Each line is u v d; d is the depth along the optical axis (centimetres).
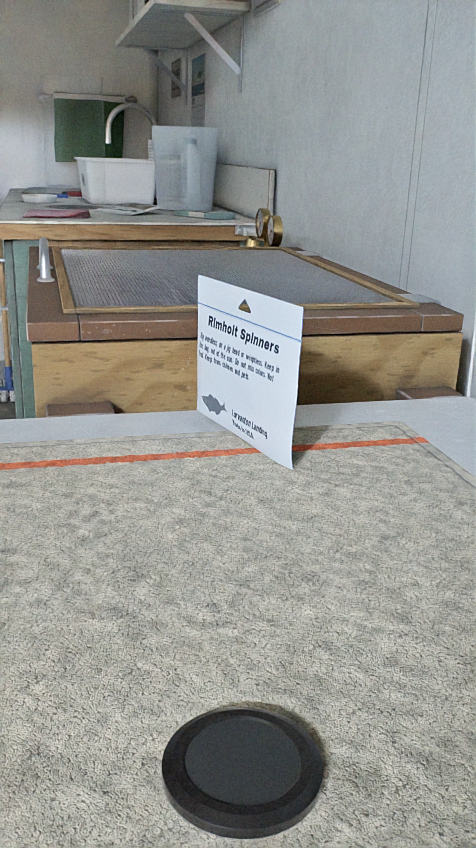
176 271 104.5
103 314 77.1
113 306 78.5
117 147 329.9
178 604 37.0
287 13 162.6
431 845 24.6
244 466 53.3
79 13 315.8
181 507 46.9
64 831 24.6
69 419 62.6
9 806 25.5
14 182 331.5
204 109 245.6
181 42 250.5
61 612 36.1
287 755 27.3
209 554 41.6
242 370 55.5
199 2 185.6
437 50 103.8
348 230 137.0
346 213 137.4
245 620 35.9
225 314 57.2
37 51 316.7
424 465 54.6
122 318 75.6
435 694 31.5
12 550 41.4
